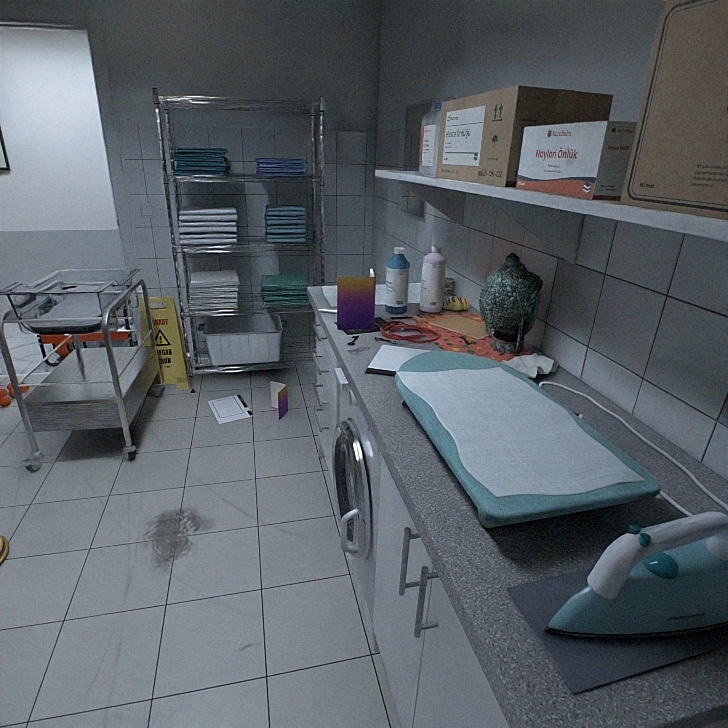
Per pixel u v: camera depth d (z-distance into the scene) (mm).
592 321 1244
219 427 2700
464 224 1937
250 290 3298
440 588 822
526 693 519
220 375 3325
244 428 2700
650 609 564
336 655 1484
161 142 2464
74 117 3726
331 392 1875
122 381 2402
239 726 1283
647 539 537
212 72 2726
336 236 3289
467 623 616
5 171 3757
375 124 3056
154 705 1322
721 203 558
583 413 1115
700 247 924
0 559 1743
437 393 1016
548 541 734
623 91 1084
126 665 1425
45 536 1891
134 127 2740
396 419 1063
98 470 2299
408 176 1571
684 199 604
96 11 2470
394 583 1128
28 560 1775
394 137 2728
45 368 3335
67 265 4153
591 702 510
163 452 2458
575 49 1226
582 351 1291
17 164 3758
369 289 1545
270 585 1722
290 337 3511
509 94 991
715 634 584
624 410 1135
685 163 597
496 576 669
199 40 2647
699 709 504
